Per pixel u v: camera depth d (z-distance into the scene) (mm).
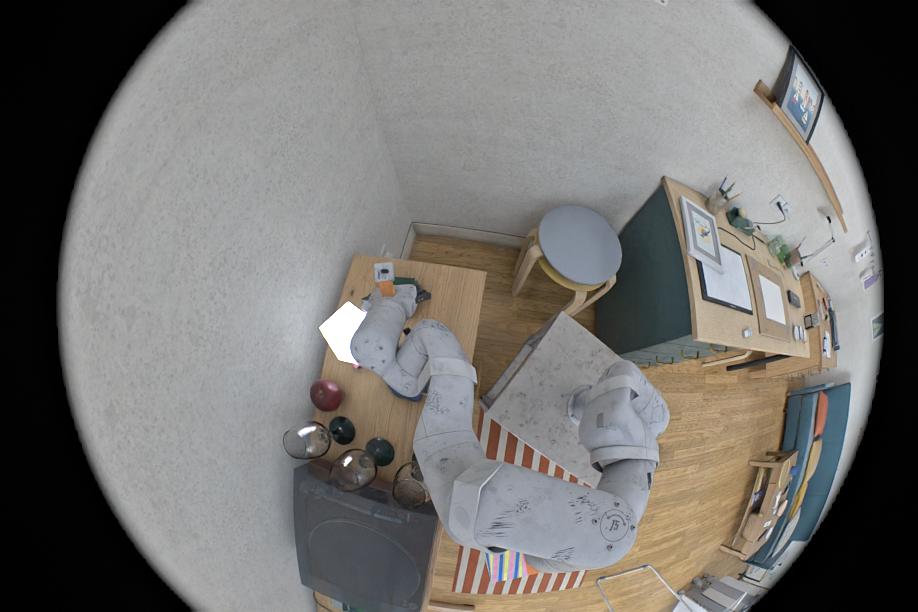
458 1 306
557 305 1305
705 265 565
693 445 1034
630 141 617
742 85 208
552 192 954
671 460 1020
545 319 1283
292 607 235
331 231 637
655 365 1106
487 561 876
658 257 749
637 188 796
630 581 731
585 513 161
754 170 432
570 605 712
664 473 998
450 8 328
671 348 725
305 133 412
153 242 144
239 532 234
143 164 82
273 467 427
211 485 217
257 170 322
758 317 515
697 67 266
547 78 501
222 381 308
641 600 619
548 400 654
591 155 727
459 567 864
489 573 846
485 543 154
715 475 936
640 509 208
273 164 357
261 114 270
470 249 1398
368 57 469
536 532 150
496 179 948
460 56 475
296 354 554
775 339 493
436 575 843
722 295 536
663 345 702
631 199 861
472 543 167
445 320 641
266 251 407
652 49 296
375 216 895
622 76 418
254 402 395
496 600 770
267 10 111
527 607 735
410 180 1019
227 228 292
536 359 689
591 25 305
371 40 412
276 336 473
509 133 724
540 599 758
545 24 341
